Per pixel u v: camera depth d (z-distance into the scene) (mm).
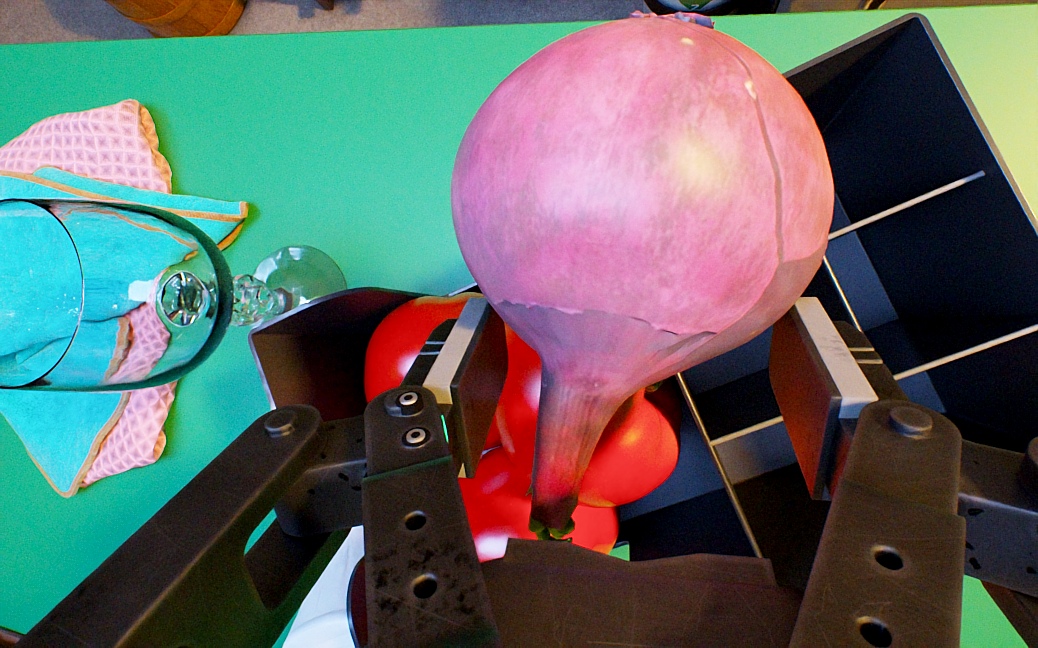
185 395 342
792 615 59
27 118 378
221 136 342
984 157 160
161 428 340
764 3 672
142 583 69
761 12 692
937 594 54
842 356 98
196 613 72
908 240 217
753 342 265
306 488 92
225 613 76
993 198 164
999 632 242
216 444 336
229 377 336
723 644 57
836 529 61
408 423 91
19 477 371
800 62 268
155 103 354
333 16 1365
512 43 301
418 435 87
